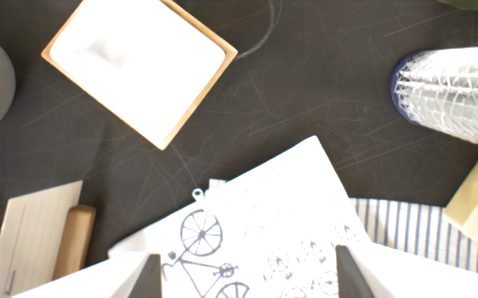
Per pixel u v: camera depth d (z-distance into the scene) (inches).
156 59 20.46
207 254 20.34
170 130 19.27
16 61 21.39
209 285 20.28
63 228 19.97
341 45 21.28
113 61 20.45
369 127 21.00
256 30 21.38
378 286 3.13
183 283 20.23
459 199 20.08
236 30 21.39
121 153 21.03
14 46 21.45
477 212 18.84
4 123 21.19
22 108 21.23
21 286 18.20
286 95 21.14
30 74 21.34
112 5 20.27
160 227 20.46
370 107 21.06
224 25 21.41
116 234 20.77
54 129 21.15
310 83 21.17
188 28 19.47
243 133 21.04
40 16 21.53
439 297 2.70
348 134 20.98
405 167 20.85
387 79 21.15
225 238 20.39
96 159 21.03
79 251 19.90
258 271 19.97
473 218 18.82
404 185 20.79
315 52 21.27
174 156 21.00
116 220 20.82
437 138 20.93
